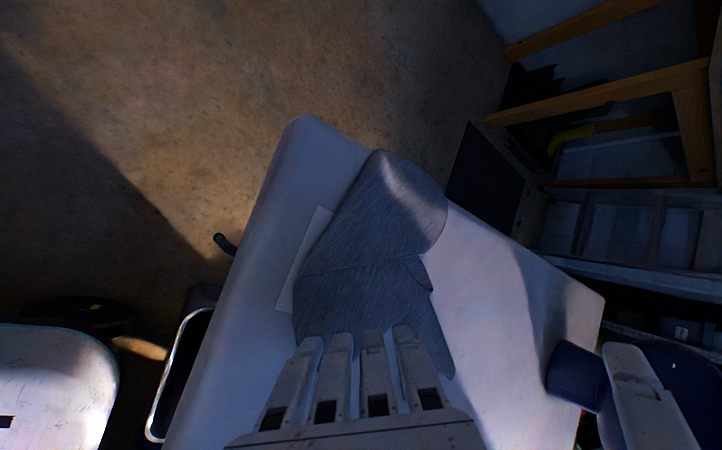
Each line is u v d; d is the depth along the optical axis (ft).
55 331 1.519
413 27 3.804
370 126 3.551
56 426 1.255
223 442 0.544
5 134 1.868
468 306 0.983
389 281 0.691
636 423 0.272
